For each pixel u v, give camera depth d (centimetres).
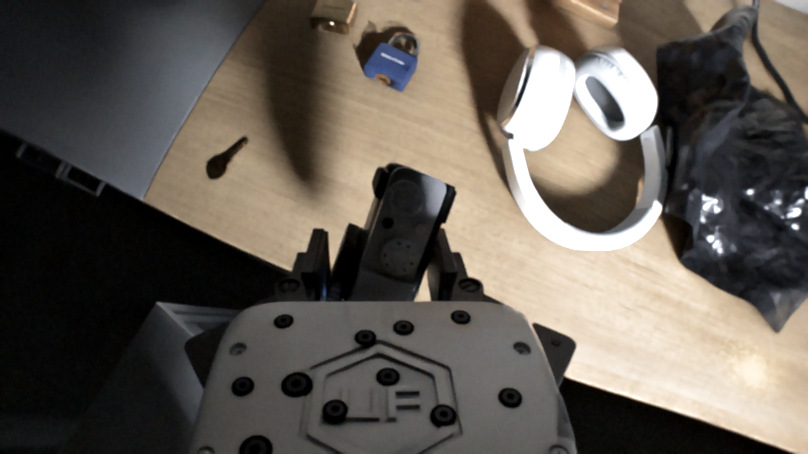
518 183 30.7
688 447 111.6
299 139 34.3
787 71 41.1
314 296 16.2
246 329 11.1
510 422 8.5
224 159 33.3
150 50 36.1
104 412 39.7
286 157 33.8
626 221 32.8
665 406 30.2
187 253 119.4
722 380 30.8
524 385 9.6
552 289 32.3
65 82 34.8
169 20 37.2
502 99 33.2
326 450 7.8
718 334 32.0
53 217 118.9
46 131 33.3
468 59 37.4
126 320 112.5
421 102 35.9
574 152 35.6
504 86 34.4
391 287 17.2
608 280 32.8
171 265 118.1
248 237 32.0
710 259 33.5
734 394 30.6
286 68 36.1
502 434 8.2
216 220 32.1
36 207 119.3
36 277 113.1
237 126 34.3
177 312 47.3
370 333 11.0
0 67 34.9
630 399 98.9
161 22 37.1
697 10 42.5
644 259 33.4
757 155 35.3
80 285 113.8
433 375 9.8
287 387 9.2
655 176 32.3
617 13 38.6
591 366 30.8
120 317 112.5
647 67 39.1
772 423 30.1
